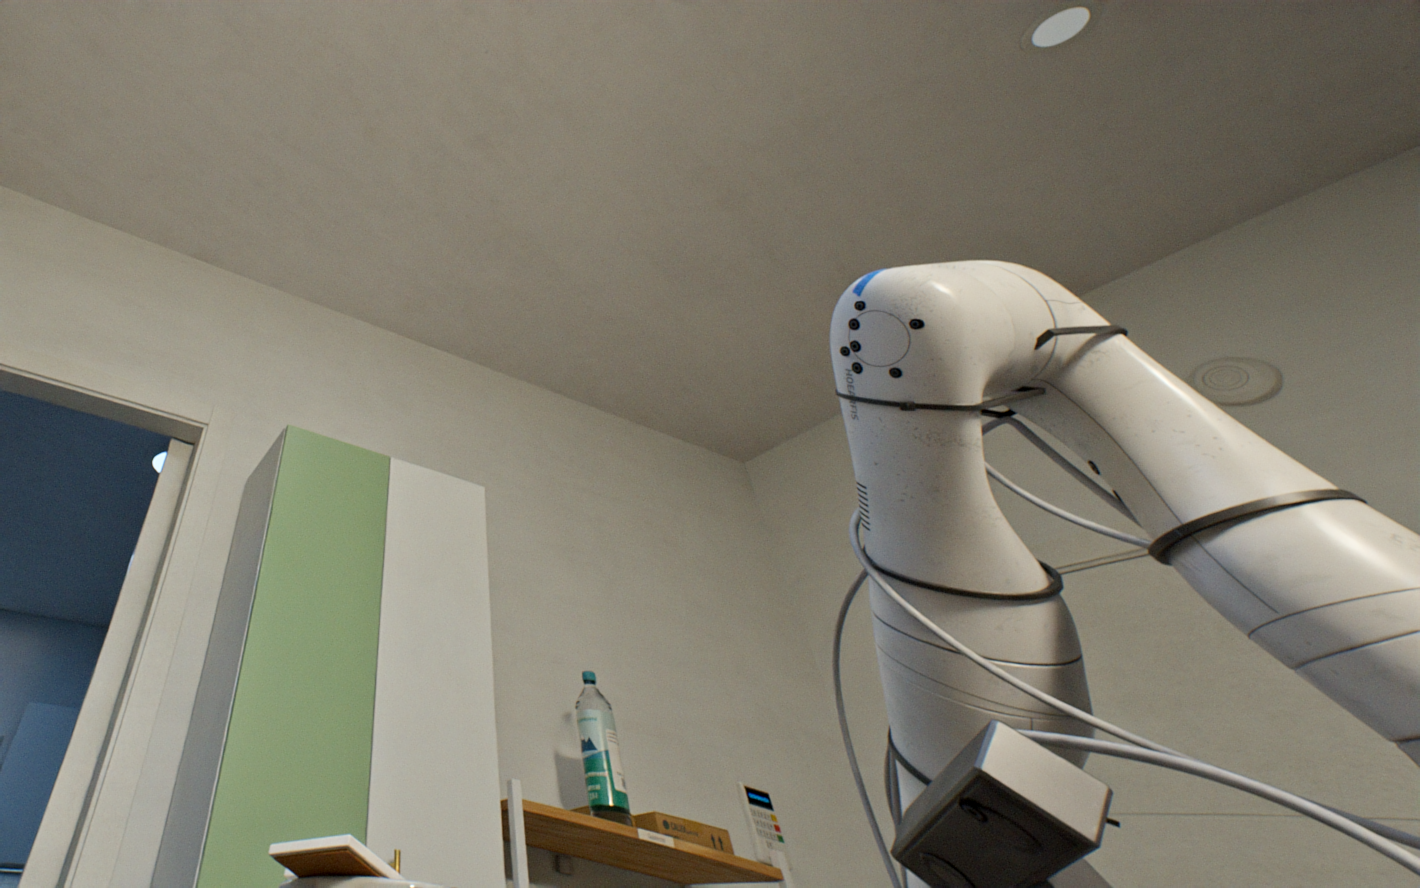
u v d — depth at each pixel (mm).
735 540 2914
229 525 2015
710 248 2351
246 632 1529
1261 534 394
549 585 2379
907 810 403
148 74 2031
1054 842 311
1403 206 2011
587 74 1939
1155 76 1909
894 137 2036
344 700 1523
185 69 2010
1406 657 363
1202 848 1918
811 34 1842
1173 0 1787
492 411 2745
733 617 2661
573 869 1887
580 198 2235
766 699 2506
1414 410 1883
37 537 4337
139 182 2312
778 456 3108
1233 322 2137
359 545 1745
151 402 2121
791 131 2033
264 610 1556
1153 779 1995
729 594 2721
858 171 2117
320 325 2617
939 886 383
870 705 2526
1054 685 473
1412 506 1841
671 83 1946
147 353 2228
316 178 2246
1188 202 2159
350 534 1752
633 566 2593
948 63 1887
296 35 1913
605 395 2961
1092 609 2156
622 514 2723
